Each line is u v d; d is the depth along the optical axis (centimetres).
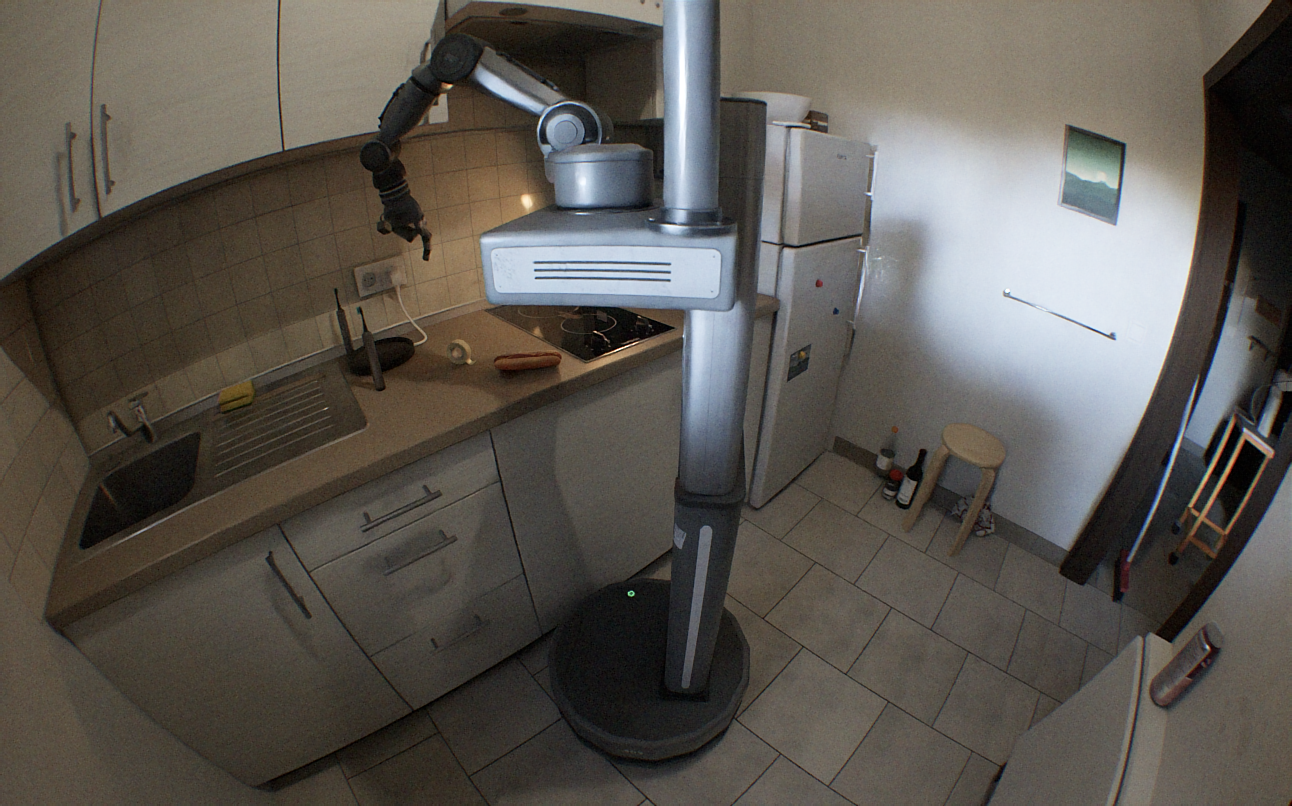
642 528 140.8
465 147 114.7
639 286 44.6
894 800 83.1
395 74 69.5
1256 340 115.6
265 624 65.8
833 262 153.0
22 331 36.3
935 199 144.6
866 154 145.0
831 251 149.2
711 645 86.8
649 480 133.6
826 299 158.8
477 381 96.9
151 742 39.9
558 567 120.4
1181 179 64.8
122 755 28.2
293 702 73.7
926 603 140.9
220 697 59.4
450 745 103.4
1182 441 195.3
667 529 151.4
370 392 93.7
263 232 86.3
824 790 90.5
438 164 111.7
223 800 50.5
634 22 86.6
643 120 123.7
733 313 53.0
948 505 181.5
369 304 114.2
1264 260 94.2
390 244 112.0
